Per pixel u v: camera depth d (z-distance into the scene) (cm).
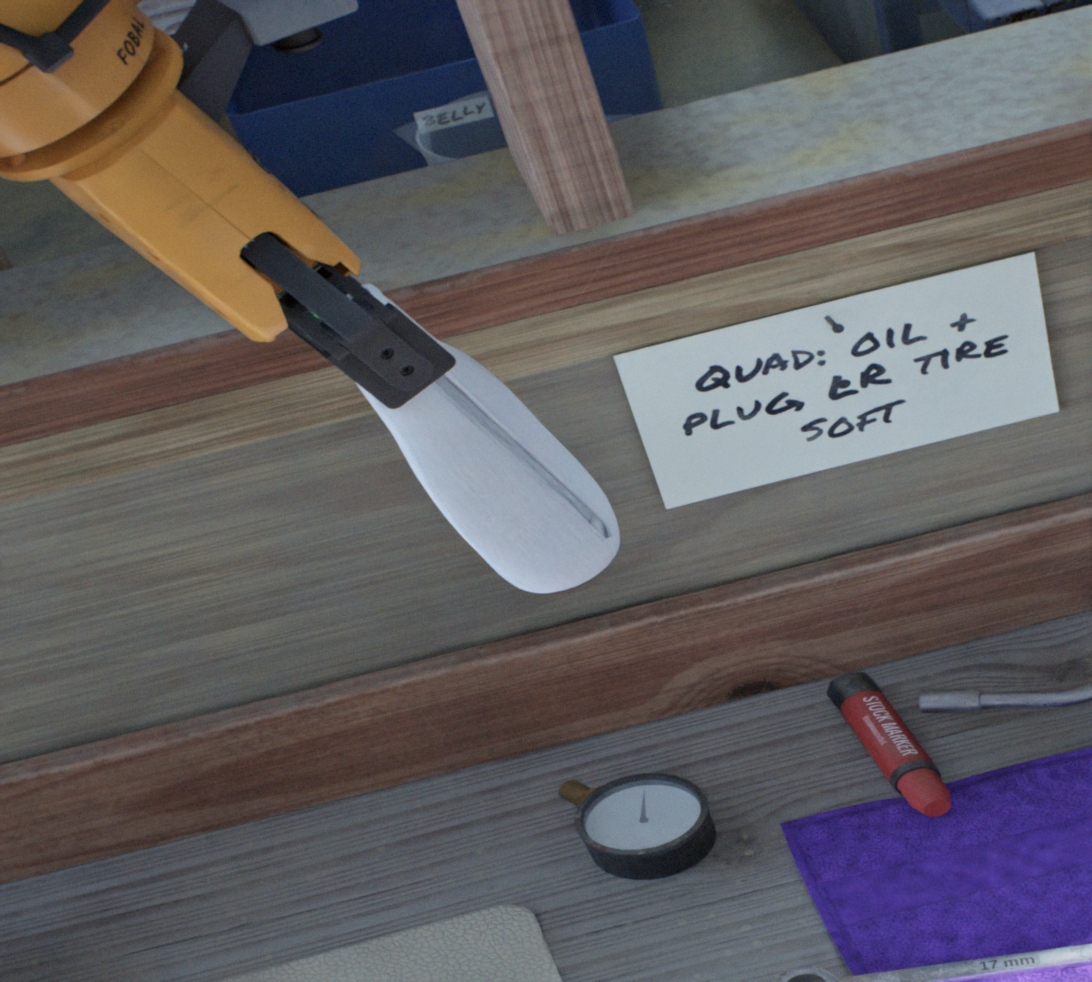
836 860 126.7
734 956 123.5
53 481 118.3
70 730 131.4
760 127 119.2
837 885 125.4
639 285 115.9
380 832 134.8
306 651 130.7
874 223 116.0
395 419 92.2
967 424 127.8
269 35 79.7
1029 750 131.1
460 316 115.0
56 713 130.2
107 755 130.7
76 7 74.9
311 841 135.2
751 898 126.3
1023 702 129.7
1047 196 118.0
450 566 128.1
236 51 80.0
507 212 117.2
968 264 120.1
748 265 117.3
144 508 120.8
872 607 134.4
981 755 131.4
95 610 125.3
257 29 79.4
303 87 378.9
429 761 136.3
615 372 120.6
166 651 128.5
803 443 126.4
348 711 131.9
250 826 137.0
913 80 120.2
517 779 136.2
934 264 119.7
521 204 117.5
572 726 136.6
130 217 78.6
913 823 127.7
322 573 126.6
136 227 78.9
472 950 126.6
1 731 130.4
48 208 374.6
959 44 122.2
